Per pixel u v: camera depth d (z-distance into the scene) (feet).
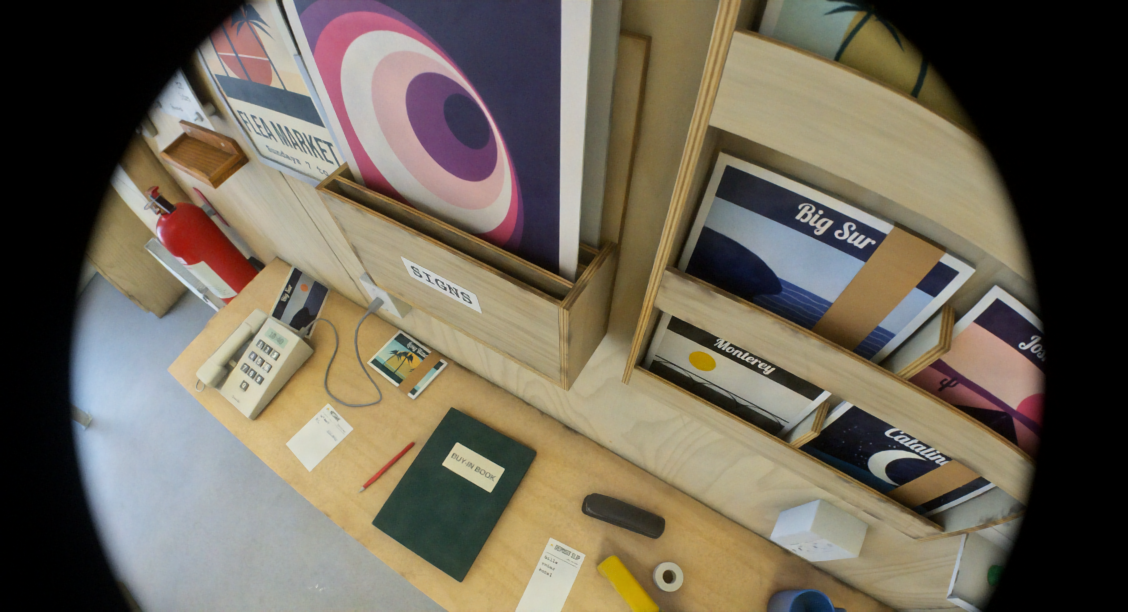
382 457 2.704
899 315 0.750
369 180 1.253
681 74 0.690
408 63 0.806
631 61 0.691
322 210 2.089
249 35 1.130
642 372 1.323
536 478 2.625
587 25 0.577
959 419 0.743
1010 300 0.594
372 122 1.021
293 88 1.274
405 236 1.159
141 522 5.302
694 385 1.339
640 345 1.203
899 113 0.437
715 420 1.312
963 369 0.736
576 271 1.069
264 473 5.640
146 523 5.299
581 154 0.777
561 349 1.199
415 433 2.771
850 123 0.483
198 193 3.302
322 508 2.564
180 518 5.349
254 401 2.784
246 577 5.026
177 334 6.727
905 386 0.770
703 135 0.615
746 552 2.402
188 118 1.855
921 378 0.807
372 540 2.478
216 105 1.741
